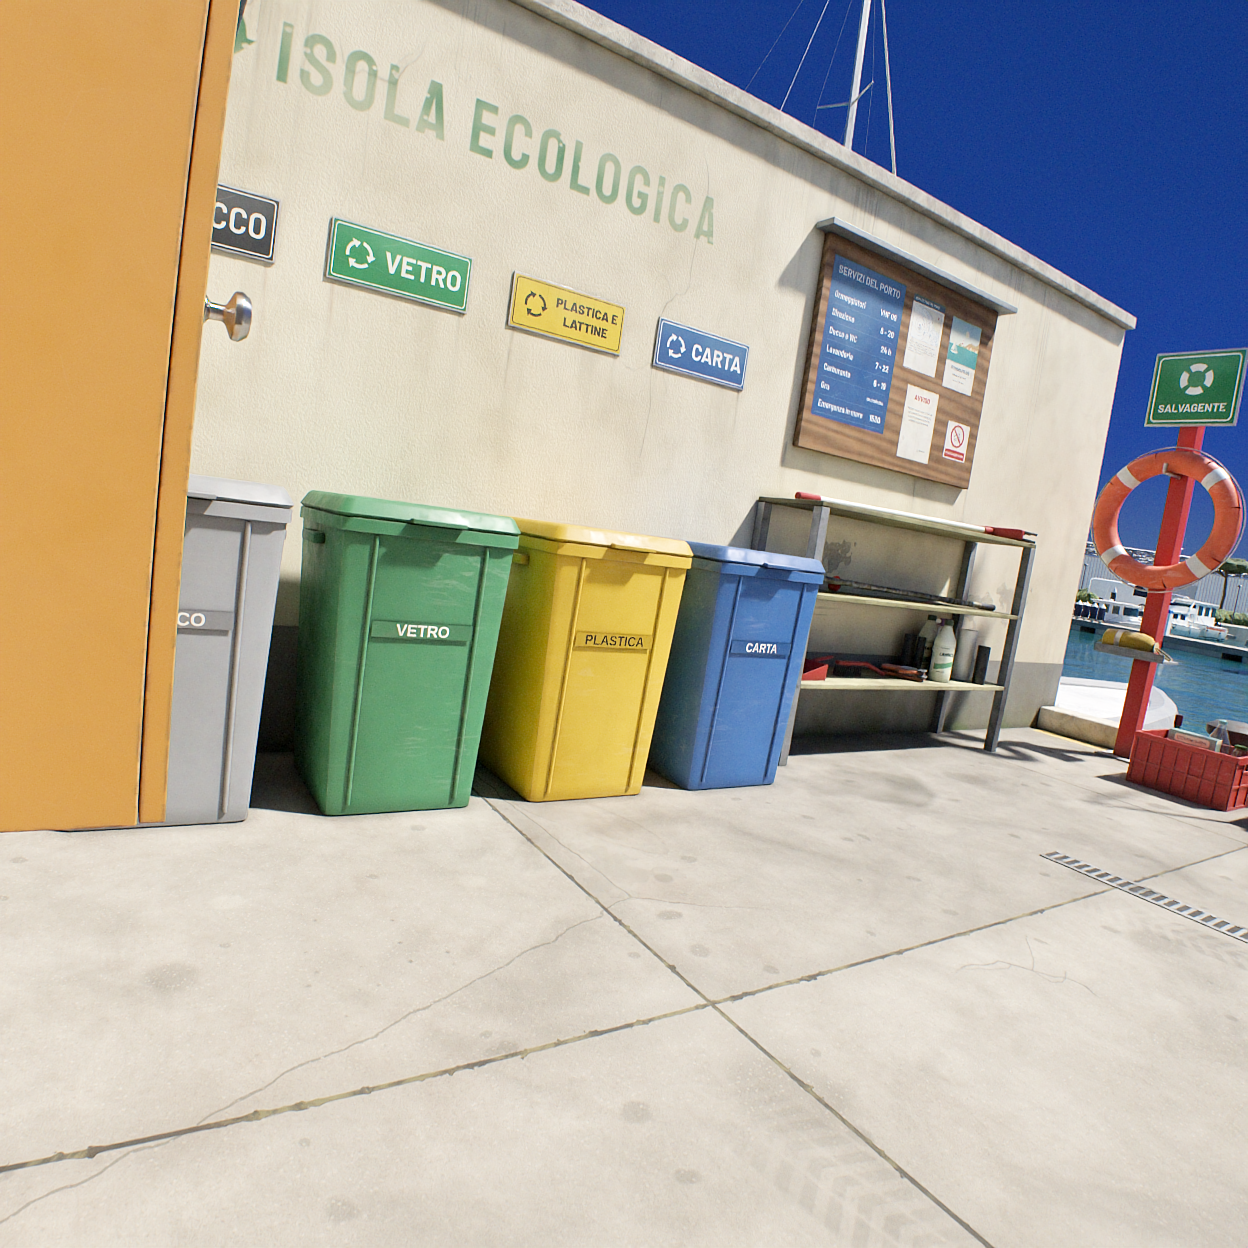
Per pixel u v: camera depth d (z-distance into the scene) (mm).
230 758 1688
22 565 483
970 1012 1375
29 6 432
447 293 2249
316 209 2035
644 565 2146
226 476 2038
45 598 493
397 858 1679
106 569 508
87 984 1109
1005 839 2352
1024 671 4174
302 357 2084
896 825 2352
